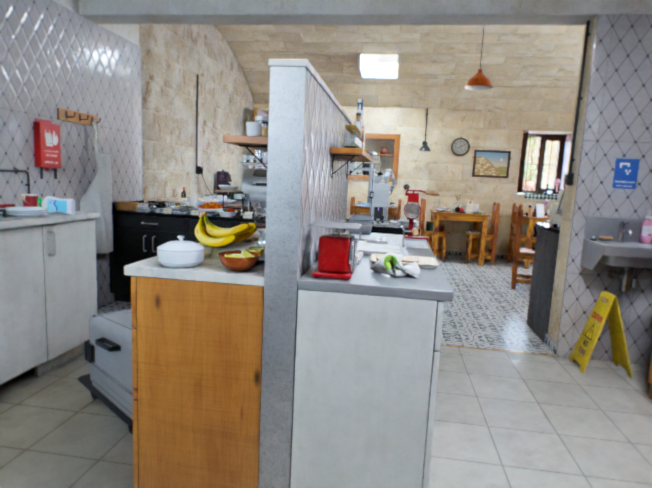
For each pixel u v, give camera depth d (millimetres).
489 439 2222
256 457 1495
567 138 7517
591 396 2739
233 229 1920
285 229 1376
